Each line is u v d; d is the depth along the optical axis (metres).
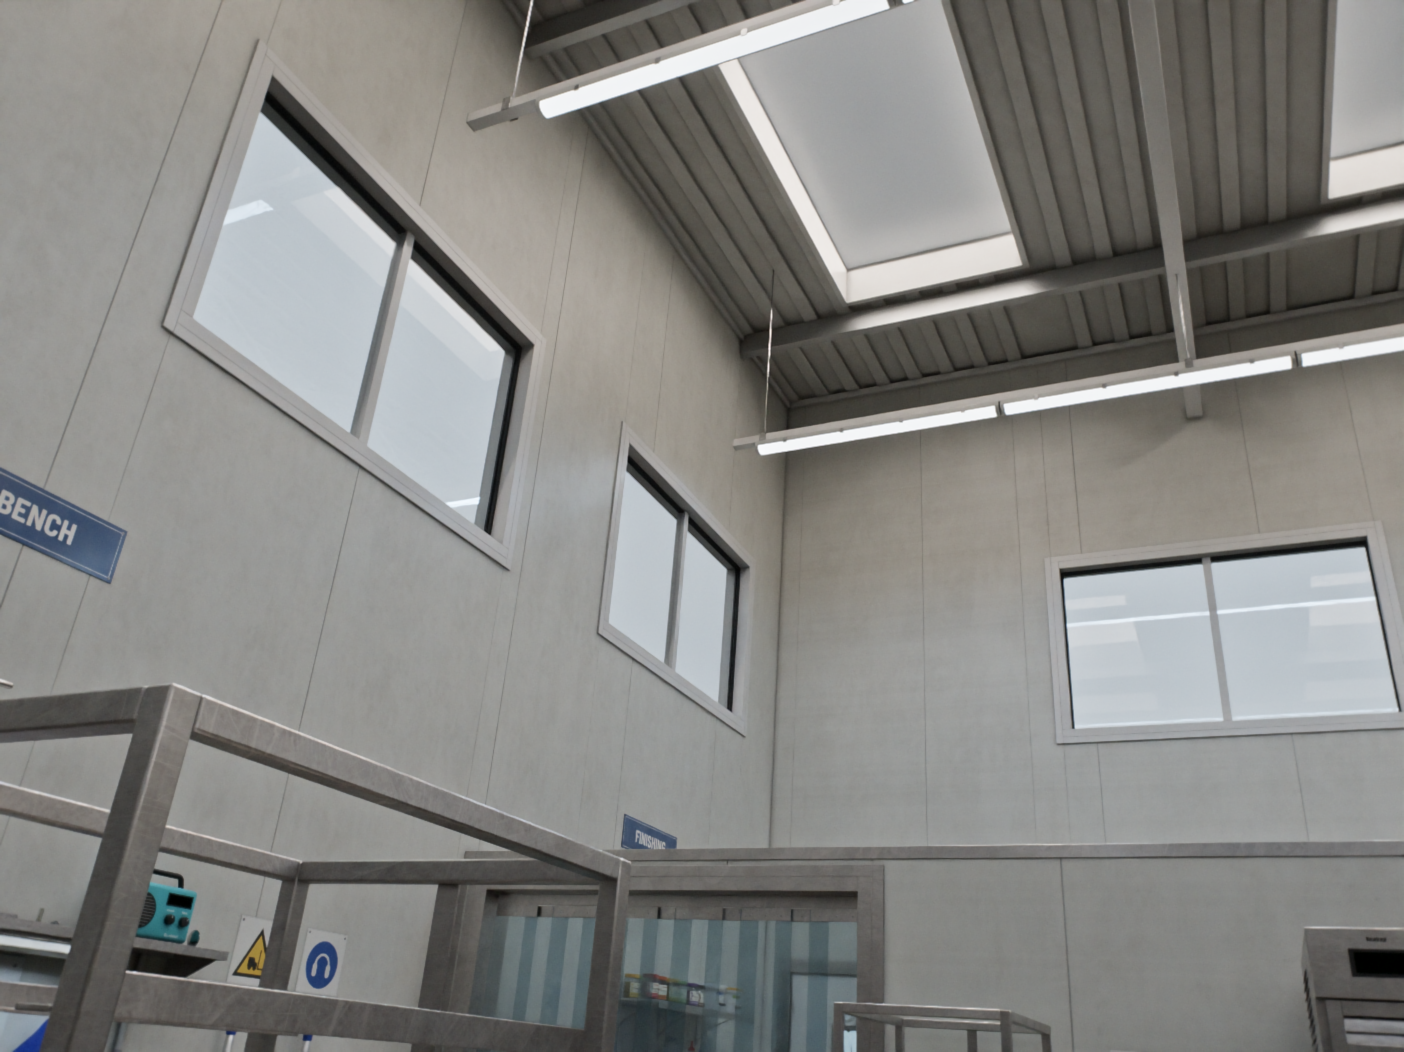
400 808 0.904
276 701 3.807
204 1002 0.728
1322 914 3.285
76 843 3.094
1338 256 7.132
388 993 4.118
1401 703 6.354
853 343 8.331
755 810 7.428
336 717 4.053
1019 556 7.690
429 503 4.678
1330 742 6.418
